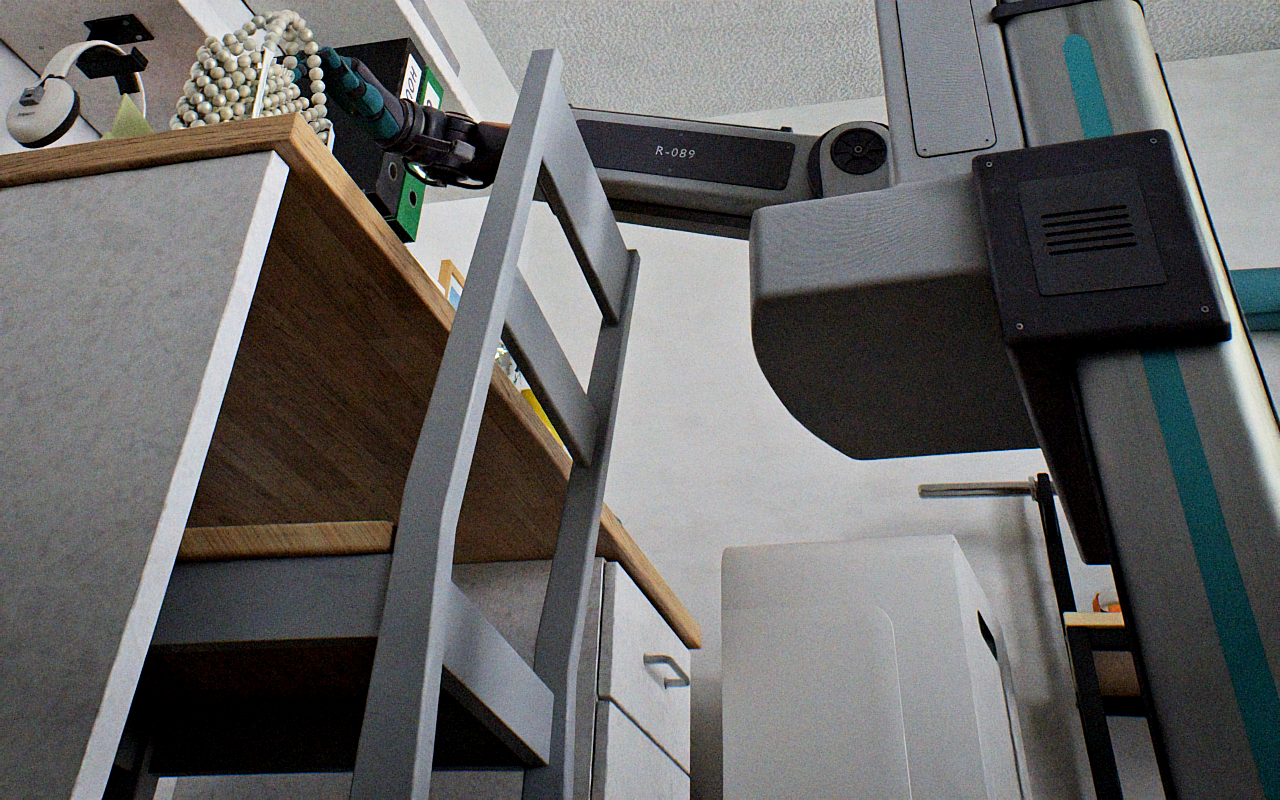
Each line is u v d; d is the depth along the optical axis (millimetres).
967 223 1009
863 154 1238
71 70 1690
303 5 2215
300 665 1074
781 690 1929
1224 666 776
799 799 1837
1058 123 1044
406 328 1232
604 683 1600
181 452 846
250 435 1446
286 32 1241
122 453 858
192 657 1065
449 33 3122
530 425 1409
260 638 842
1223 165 3059
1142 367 897
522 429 1401
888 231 1029
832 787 1831
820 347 1090
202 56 1099
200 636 852
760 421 2954
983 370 1103
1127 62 1058
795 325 1063
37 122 1415
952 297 1012
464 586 1726
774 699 1925
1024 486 2498
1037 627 2538
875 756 1835
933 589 1944
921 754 1821
